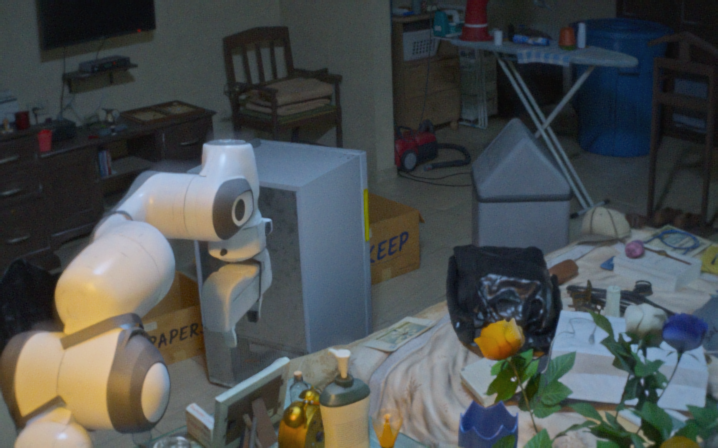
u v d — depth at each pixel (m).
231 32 6.059
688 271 3.139
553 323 2.823
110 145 5.629
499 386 1.431
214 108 6.115
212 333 3.572
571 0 7.808
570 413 2.437
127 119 5.528
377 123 5.873
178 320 3.806
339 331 3.529
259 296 1.581
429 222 5.288
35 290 3.771
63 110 5.385
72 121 5.165
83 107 5.471
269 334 3.433
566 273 3.213
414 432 2.531
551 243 3.771
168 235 1.405
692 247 3.423
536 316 2.754
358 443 1.678
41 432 1.014
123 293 1.093
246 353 3.616
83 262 1.096
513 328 1.396
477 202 3.762
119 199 5.507
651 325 1.414
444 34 5.637
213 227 1.366
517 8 7.924
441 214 5.402
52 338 1.082
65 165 5.031
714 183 5.761
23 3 5.040
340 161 3.405
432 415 2.488
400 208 4.687
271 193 3.222
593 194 5.636
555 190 3.694
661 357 2.408
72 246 5.155
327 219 3.338
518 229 3.755
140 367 1.041
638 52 6.014
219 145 1.430
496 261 2.889
